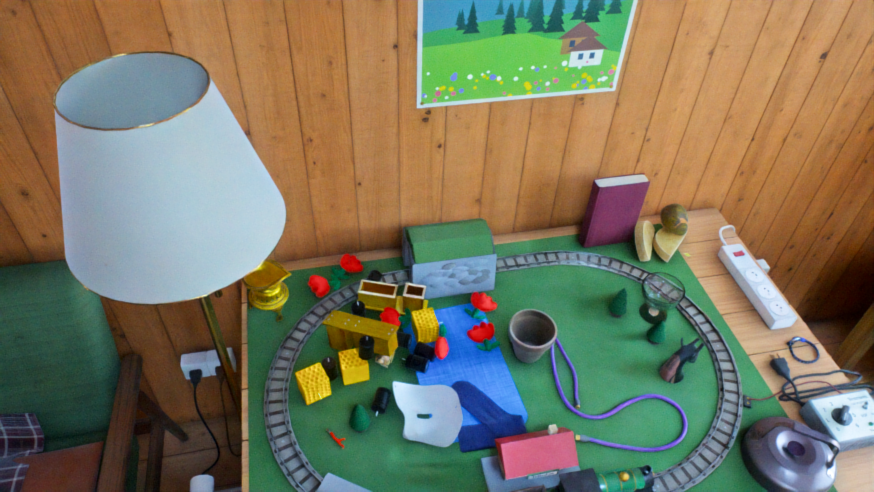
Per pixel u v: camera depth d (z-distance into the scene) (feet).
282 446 4.599
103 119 3.705
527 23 4.757
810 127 6.122
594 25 4.883
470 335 5.273
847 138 6.336
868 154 6.564
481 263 5.505
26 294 5.005
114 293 3.440
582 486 4.152
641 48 5.121
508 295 5.685
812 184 6.710
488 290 5.719
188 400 7.056
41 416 5.535
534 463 4.271
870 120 6.226
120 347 6.256
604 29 4.925
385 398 4.799
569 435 4.334
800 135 6.169
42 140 4.614
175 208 3.241
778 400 5.028
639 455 4.654
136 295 3.424
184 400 7.042
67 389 5.463
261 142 4.999
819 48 5.488
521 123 5.388
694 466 4.590
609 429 4.793
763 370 5.217
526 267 5.914
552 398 4.964
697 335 5.438
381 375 5.062
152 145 3.069
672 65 5.293
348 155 5.250
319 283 5.605
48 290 5.029
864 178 6.816
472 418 4.815
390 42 4.643
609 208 5.824
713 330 5.460
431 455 4.604
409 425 4.718
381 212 5.747
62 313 5.129
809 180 6.656
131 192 3.143
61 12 4.051
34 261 5.337
